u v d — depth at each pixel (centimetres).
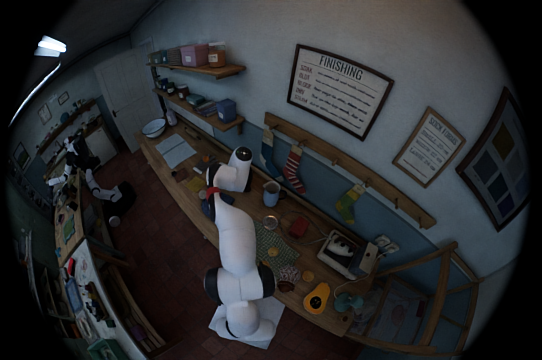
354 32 34.6
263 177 130.0
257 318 33.6
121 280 100.9
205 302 129.8
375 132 54.5
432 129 35.0
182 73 117.8
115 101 170.1
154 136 149.0
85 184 130.5
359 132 59.1
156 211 189.7
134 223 171.7
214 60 67.5
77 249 64.1
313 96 63.2
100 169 220.2
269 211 111.9
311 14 38.0
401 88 36.8
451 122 27.5
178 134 159.3
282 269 78.9
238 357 91.3
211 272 37.9
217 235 97.1
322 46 45.9
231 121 99.2
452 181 35.7
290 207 115.2
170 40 95.7
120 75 149.8
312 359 90.7
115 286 89.7
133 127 230.5
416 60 26.3
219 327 42.1
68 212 79.3
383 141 54.0
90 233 121.4
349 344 98.6
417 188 51.5
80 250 65.3
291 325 121.3
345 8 29.2
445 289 26.3
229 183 58.6
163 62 95.9
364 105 50.6
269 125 90.8
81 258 61.3
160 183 219.6
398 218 66.9
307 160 90.7
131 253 144.8
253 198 117.5
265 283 37.3
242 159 58.2
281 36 52.1
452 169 34.1
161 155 137.3
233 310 33.1
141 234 164.6
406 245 70.2
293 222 107.9
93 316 34.1
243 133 115.4
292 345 104.8
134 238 158.6
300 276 77.4
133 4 43.8
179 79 127.7
